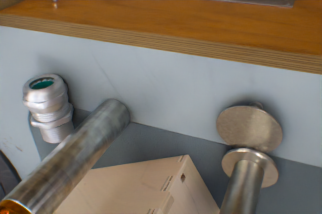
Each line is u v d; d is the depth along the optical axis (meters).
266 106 0.155
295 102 0.148
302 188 0.172
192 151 0.190
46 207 0.137
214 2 0.539
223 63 0.151
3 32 0.199
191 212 0.182
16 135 0.258
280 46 0.392
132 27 0.460
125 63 0.175
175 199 0.173
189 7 0.522
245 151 0.165
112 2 0.558
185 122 0.180
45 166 0.147
